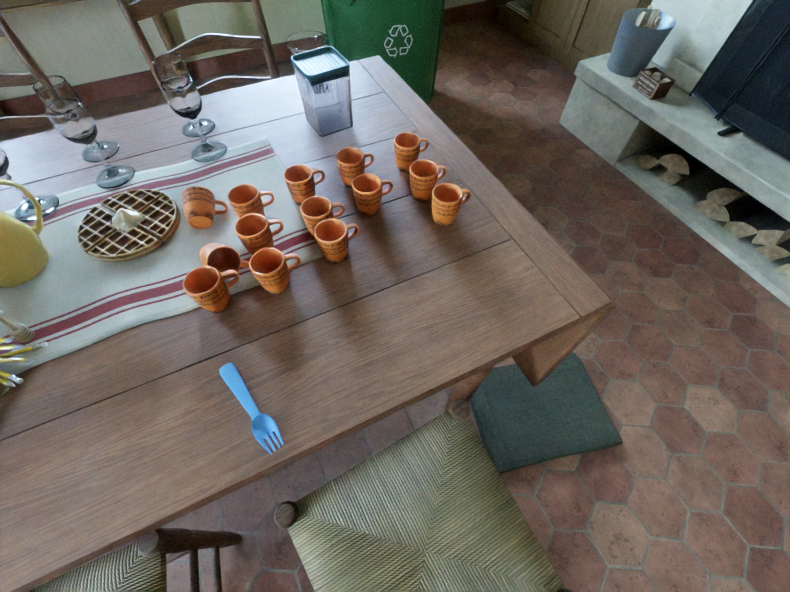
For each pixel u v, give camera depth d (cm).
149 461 48.1
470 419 125.6
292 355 56.2
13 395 52.9
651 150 199.6
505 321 59.4
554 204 182.1
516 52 267.3
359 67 103.8
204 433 50.0
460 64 257.8
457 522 70.6
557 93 237.4
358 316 59.9
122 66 225.1
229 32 235.3
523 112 225.7
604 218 176.9
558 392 127.6
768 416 126.1
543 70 253.3
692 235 171.0
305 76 74.8
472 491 73.4
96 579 66.1
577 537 107.3
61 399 52.6
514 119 221.6
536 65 257.0
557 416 123.1
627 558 104.6
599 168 197.0
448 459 77.3
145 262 65.9
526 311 60.4
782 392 130.6
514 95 236.1
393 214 72.5
